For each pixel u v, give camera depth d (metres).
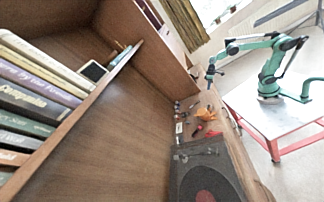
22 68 0.239
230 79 1.747
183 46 1.867
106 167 0.421
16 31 0.343
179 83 0.960
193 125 0.829
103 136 0.462
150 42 0.718
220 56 0.526
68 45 0.517
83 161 0.375
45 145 0.176
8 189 0.136
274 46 0.451
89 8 0.564
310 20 1.427
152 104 0.853
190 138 0.776
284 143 0.917
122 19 0.634
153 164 0.605
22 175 0.148
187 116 0.932
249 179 0.455
